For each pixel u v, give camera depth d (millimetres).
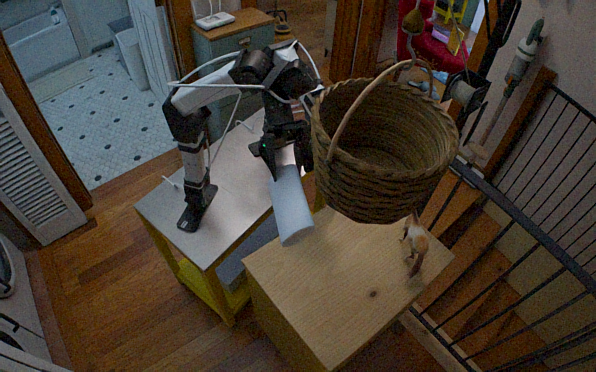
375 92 647
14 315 1199
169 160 2169
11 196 1395
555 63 1340
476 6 3591
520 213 804
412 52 442
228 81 667
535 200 1801
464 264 1936
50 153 1507
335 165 524
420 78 2888
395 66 459
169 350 1419
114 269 1664
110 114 2489
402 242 1053
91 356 1364
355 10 2199
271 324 1153
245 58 653
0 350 395
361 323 888
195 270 1525
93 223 1841
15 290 1335
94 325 1463
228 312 1345
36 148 1343
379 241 1056
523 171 1798
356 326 883
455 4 3717
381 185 501
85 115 2490
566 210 1631
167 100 732
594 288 653
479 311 2128
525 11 1336
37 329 1351
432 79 557
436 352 1419
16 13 2801
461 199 2002
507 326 2230
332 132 676
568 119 1413
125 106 2551
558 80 1368
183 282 1519
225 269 1426
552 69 1369
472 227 2110
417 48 2199
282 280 969
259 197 1159
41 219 1594
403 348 1443
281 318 948
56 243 1741
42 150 1465
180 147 859
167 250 1372
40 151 1403
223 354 1422
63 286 1578
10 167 1307
